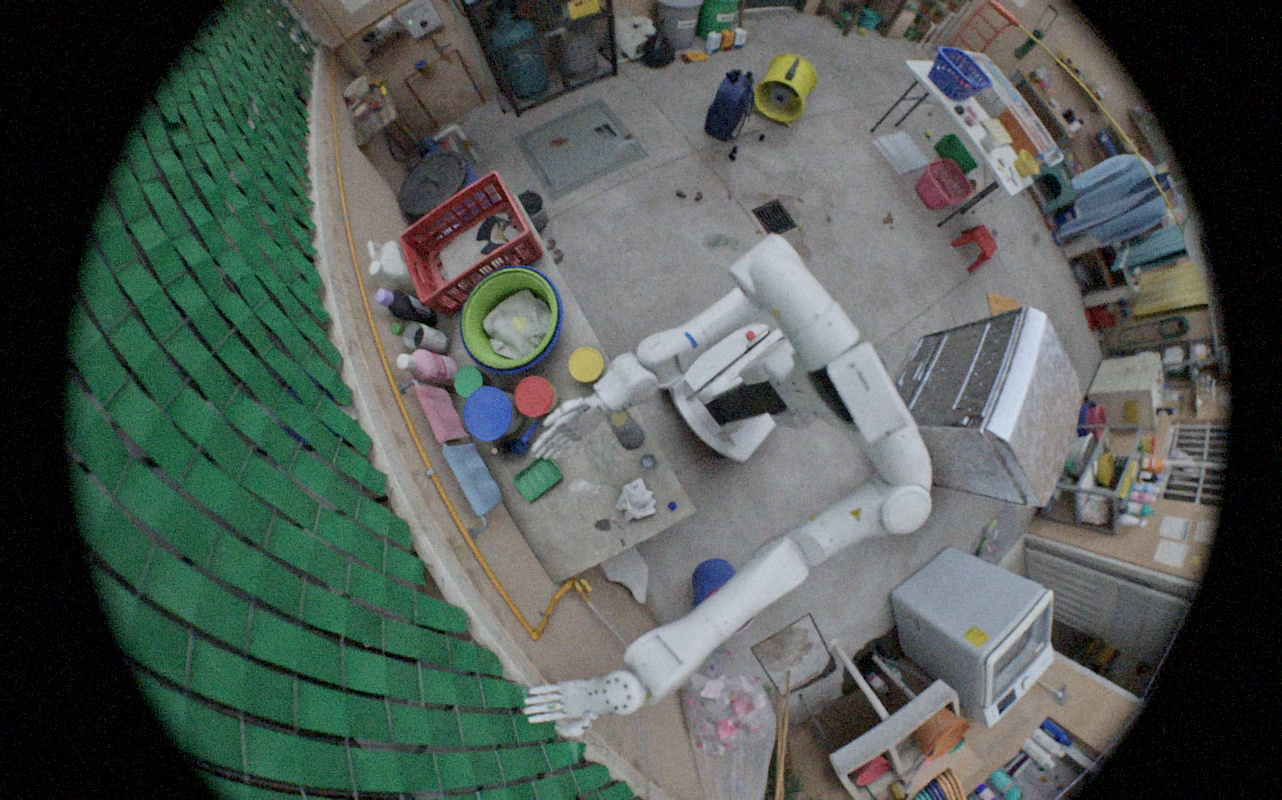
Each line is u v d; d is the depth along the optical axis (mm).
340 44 830
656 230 1894
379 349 771
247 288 391
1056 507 1691
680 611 1829
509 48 1327
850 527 534
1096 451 1354
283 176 538
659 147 1913
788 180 1908
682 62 1943
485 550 823
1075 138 1164
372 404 682
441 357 975
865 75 1955
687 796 735
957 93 1098
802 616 1826
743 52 1951
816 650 1818
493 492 899
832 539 552
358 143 999
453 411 925
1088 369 1879
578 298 1881
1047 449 888
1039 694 729
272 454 372
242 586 221
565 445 759
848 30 1878
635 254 1889
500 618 704
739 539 1843
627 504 1001
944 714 933
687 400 1565
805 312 466
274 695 174
